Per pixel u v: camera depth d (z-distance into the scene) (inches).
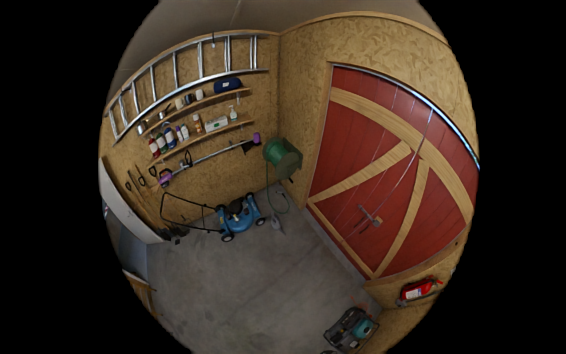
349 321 16.29
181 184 43.49
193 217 57.78
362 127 29.47
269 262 51.00
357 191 37.59
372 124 26.07
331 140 42.84
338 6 10.59
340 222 50.34
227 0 7.23
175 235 44.76
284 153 53.82
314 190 63.65
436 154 8.82
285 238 62.80
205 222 61.49
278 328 21.01
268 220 71.10
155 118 20.79
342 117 34.95
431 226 9.19
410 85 9.86
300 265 50.51
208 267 39.87
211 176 55.84
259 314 26.71
